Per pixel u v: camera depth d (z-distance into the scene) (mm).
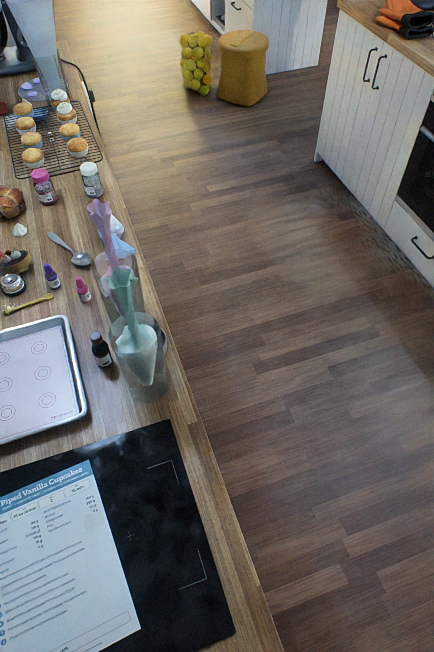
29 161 1350
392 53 2081
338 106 2599
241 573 759
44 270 1104
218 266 2470
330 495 1730
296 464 1805
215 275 2430
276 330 2203
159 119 3401
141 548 781
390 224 2437
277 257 2503
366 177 2528
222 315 2265
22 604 734
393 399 1969
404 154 2185
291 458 1820
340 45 2429
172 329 2218
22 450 895
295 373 2056
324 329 2202
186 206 2782
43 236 1271
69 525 805
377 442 1853
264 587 1550
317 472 1784
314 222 2672
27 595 741
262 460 1817
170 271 2454
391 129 2225
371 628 1475
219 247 2559
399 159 2229
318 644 1452
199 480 853
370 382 2022
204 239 2601
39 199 1341
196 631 708
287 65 3795
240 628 713
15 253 1162
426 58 1892
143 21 4532
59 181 1424
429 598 1522
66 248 1228
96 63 3985
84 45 4215
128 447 891
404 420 1909
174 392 967
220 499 832
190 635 705
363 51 2266
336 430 1888
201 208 2768
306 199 2802
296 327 2212
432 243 2167
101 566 765
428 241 2190
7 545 787
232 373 2062
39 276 1179
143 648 696
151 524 804
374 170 2442
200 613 722
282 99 3548
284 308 2285
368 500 1717
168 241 2596
